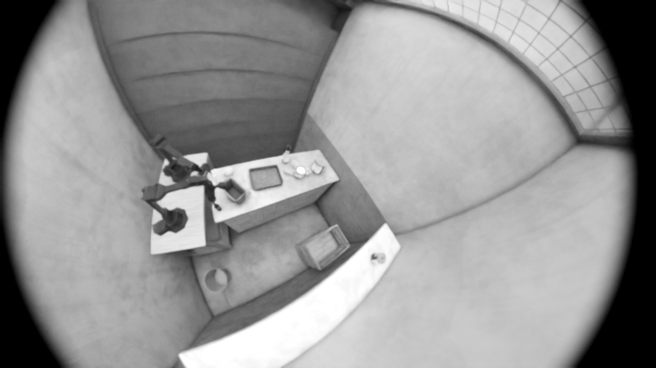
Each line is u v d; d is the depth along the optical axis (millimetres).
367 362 152
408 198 872
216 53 556
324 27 724
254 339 243
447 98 468
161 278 421
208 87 747
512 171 257
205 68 599
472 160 450
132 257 263
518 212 172
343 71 988
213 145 1308
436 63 423
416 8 289
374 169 1079
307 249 1216
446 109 497
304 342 291
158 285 360
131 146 424
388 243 752
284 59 898
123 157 343
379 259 582
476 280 177
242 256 1279
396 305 333
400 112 747
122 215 285
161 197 366
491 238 237
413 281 400
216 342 179
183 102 690
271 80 1041
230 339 208
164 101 555
